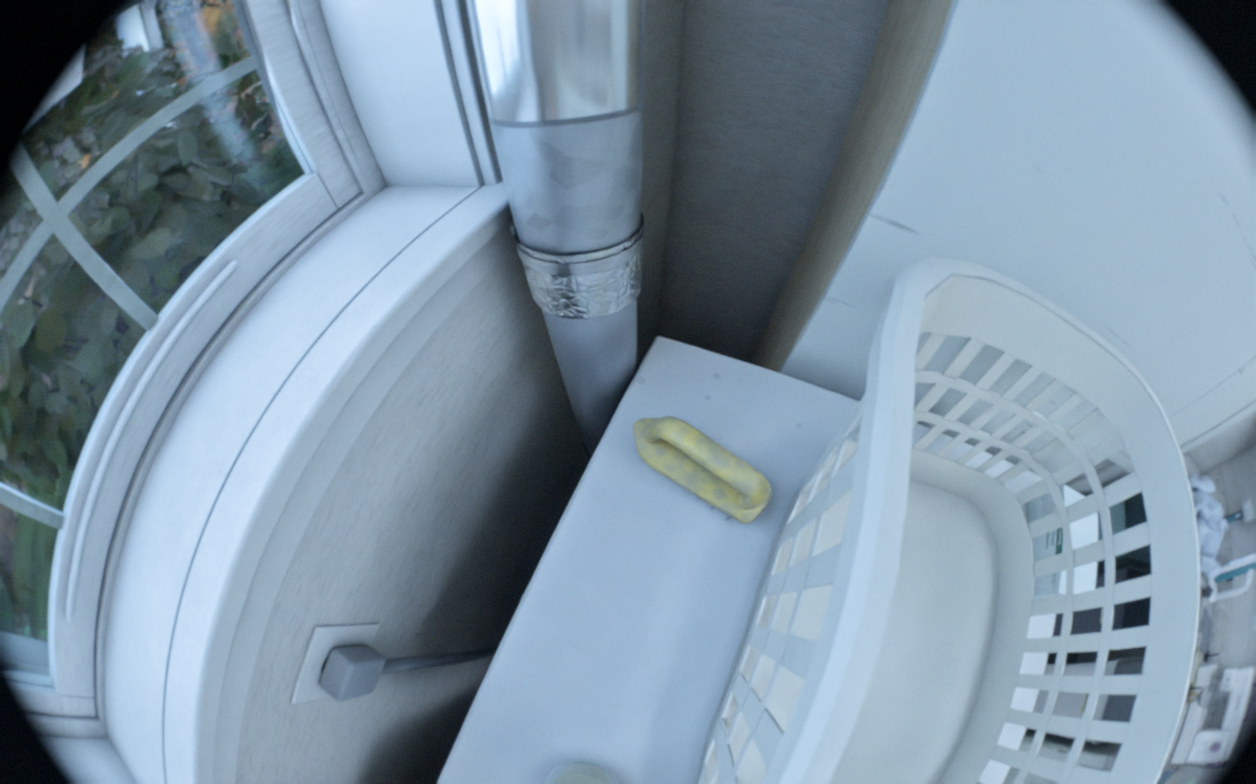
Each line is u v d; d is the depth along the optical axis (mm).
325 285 233
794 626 198
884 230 288
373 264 241
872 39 331
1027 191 175
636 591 363
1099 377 202
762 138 623
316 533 251
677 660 330
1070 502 324
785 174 684
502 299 418
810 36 375
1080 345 196
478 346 411
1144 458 178
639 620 349
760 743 148
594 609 353
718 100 571
